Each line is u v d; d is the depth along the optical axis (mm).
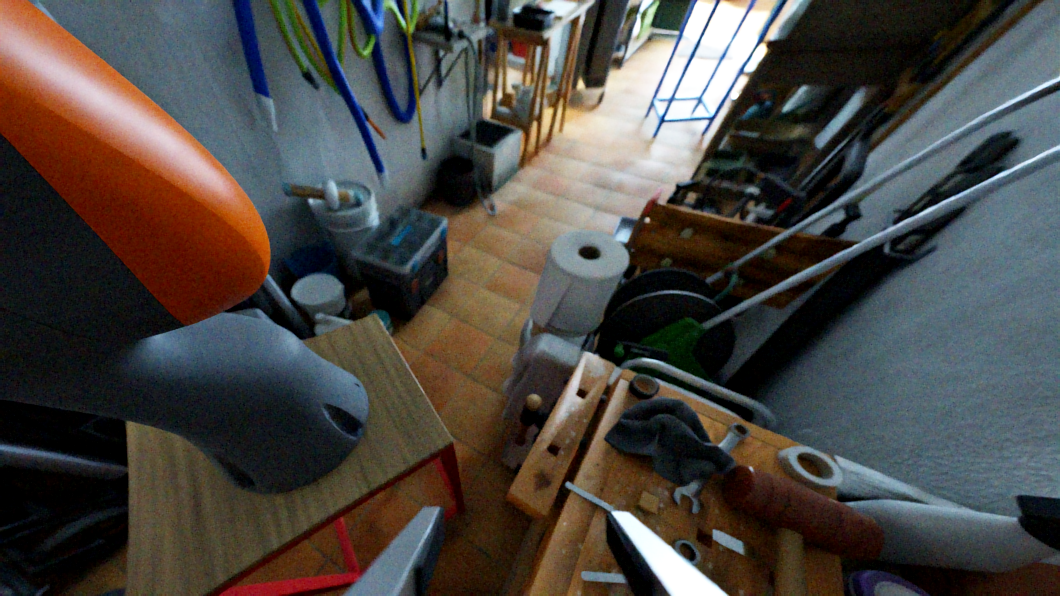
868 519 460
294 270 1668
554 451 592
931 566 497
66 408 301
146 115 219
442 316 1882
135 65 1186
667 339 994
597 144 3134
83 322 238
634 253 1341
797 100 2382
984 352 684
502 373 1665
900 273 954
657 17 4446
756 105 2382
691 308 958
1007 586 474
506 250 2246
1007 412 609
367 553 1207
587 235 957
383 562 92
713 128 3251
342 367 622
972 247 840
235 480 477
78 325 239
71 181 191
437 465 1257
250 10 1271
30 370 261
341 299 1641
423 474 1366
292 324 1577
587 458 555
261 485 475
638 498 514
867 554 450
